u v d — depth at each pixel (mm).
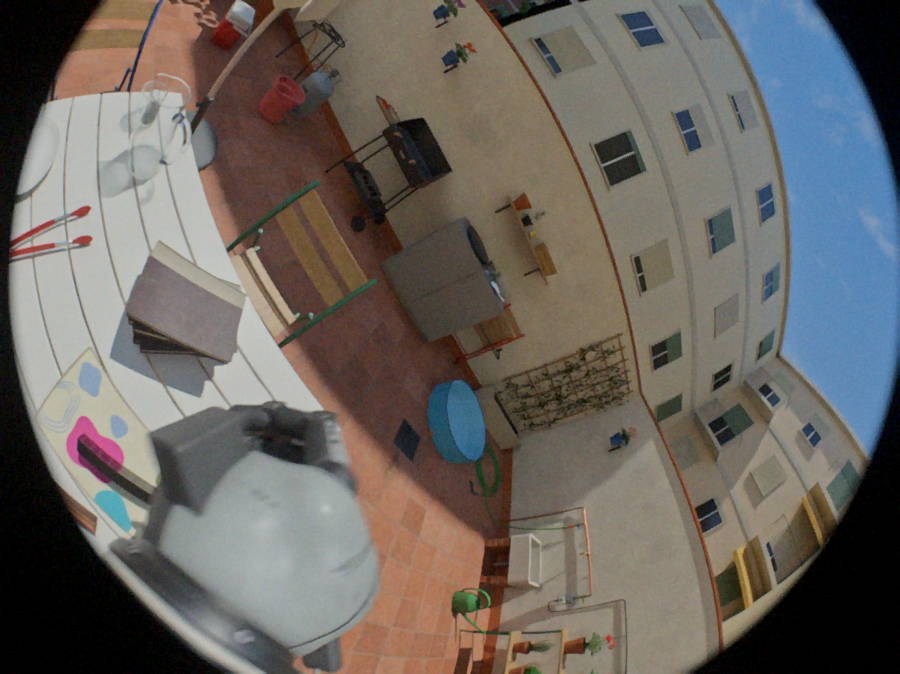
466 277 2315
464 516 1855
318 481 58
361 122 2427
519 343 2963
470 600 1056
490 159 2374
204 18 796
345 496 59
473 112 2243
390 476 1453
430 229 2702
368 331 1959
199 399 311
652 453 2085
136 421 165
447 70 2123
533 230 2529
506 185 2432
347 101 2362
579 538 1687
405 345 2342
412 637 630
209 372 355
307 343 1387
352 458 1280
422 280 2395
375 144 2490
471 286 2335
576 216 2406
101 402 109
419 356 2475
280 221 789
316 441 86
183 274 287
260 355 489
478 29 1916
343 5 1911
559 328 2820
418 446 1858
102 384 123
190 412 281
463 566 1439
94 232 151
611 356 2825
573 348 2872
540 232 2523
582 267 2558
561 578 1348
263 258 1290
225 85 1148
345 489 63
